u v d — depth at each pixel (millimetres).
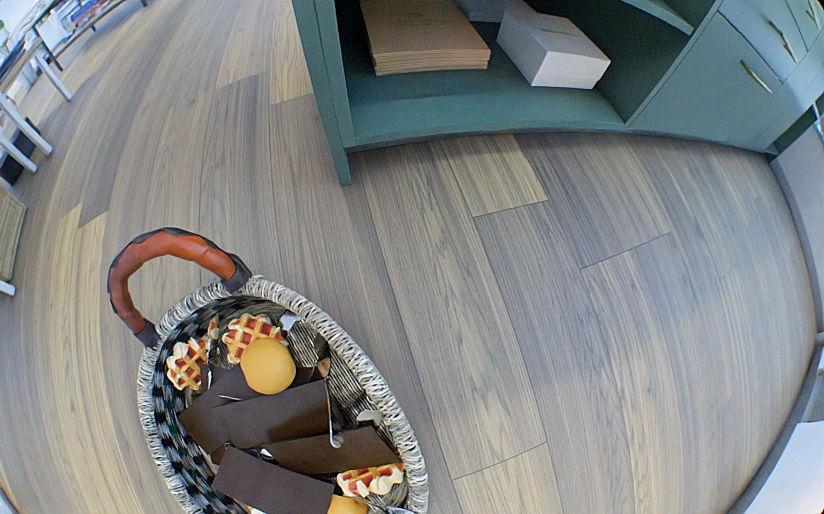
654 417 384
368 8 457
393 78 438
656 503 317
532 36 390
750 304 464
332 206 487
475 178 517
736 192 595
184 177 500
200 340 353
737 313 454
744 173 645
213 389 330
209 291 309
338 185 501
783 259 534
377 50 401
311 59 253
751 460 300
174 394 331
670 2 212
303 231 471
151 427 250
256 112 557
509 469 364
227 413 314
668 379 407
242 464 302
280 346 324
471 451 374
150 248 225
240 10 759
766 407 354
